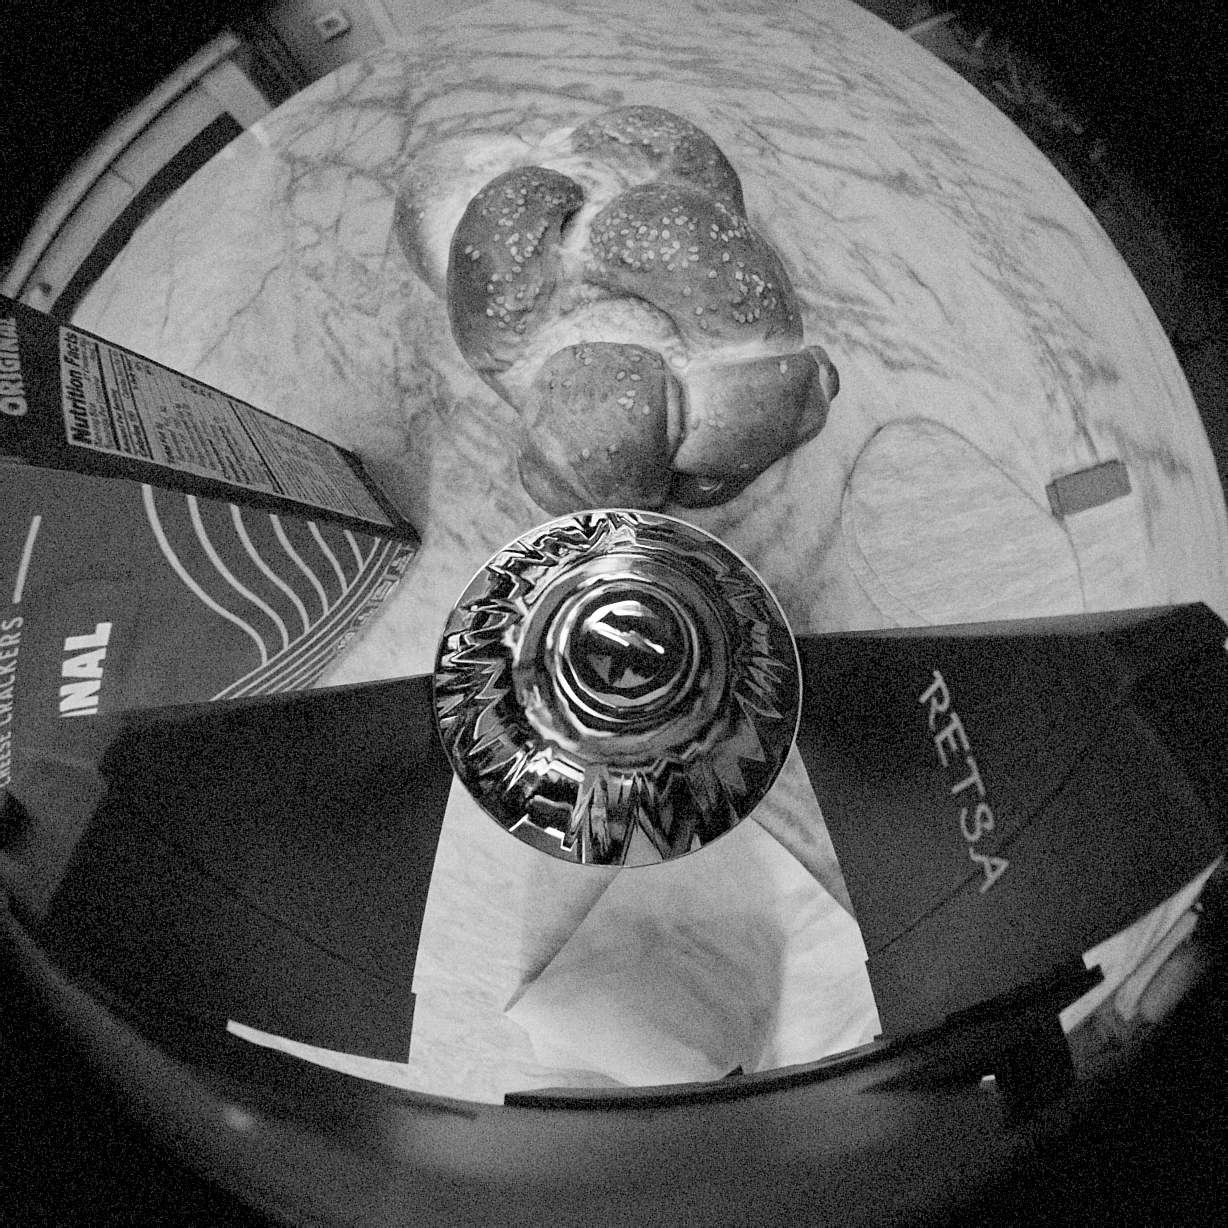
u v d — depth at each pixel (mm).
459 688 106
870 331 171
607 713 181
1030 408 166
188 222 193
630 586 181
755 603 103
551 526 92
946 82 148
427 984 198
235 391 192
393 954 57
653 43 166
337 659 192
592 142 118
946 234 164
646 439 125
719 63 165
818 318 173
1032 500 166
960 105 150
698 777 123
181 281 194
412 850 73
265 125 186
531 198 107
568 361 122
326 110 182
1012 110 713
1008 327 164
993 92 711
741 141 169
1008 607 168
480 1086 202
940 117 154
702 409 132
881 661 57
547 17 168
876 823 58
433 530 187
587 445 124
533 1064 198
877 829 58
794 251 172
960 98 149
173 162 461
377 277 184
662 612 182
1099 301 155
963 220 162
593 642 183
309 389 189
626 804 122
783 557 179
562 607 177
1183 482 155
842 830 71
